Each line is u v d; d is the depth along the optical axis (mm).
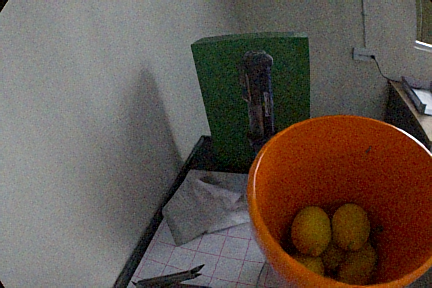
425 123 716
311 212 347
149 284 396
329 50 1167
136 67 479
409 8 762
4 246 182
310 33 1144
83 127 355
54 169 296
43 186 273
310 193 377
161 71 575
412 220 223
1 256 171
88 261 349
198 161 724
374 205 326
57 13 252
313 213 343
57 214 296
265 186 285
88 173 370
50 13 238
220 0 941
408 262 173
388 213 293
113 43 398
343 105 1350
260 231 188
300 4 1052
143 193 532
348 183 354
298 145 319
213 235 500
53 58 271
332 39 1117
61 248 293
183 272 372
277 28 1192
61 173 310
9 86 202
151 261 461
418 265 126
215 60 487
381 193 308
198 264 443
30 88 240
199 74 521
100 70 378
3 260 173
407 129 1210
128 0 409
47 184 281
